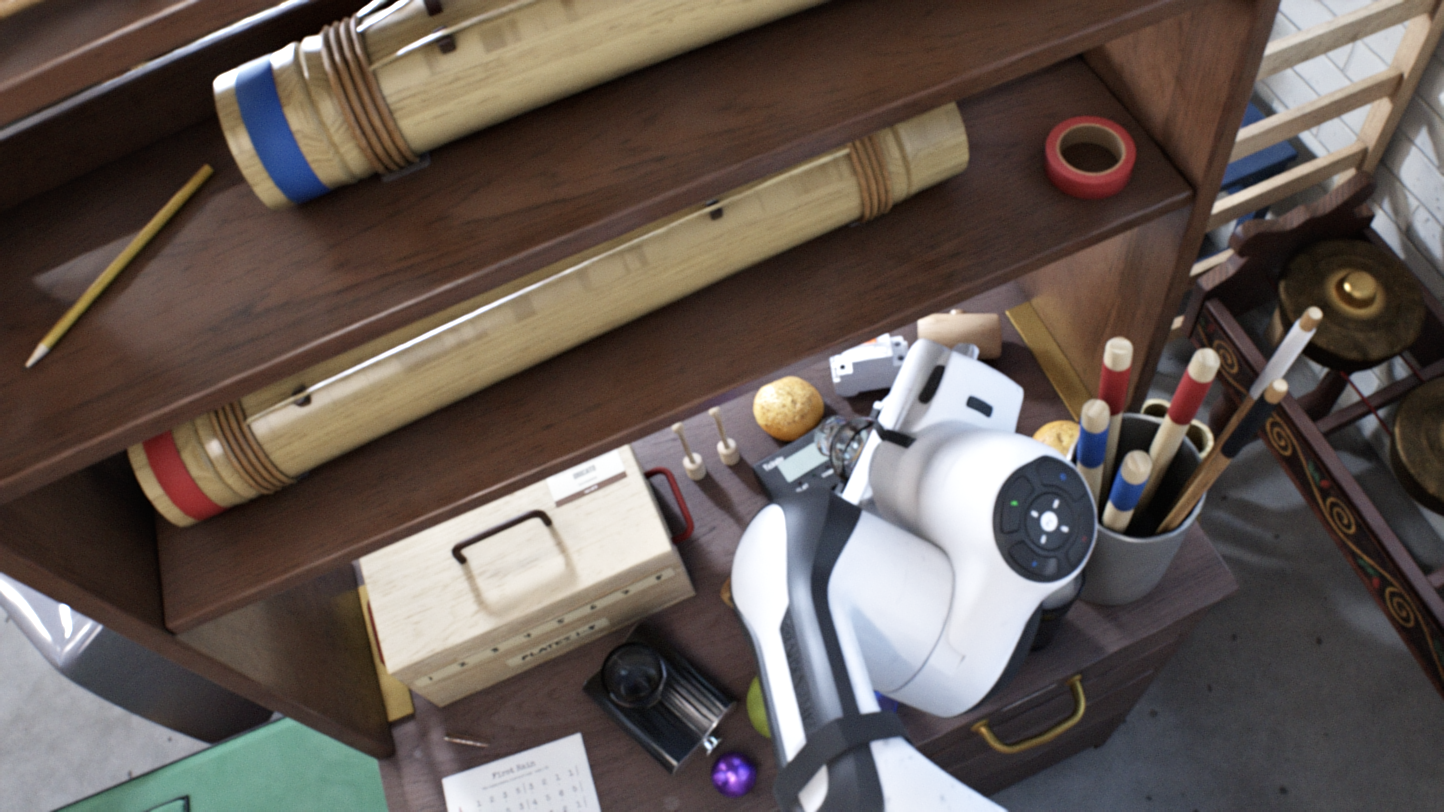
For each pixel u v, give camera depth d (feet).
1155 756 5.545
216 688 4.861
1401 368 5.676
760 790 3.271
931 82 1.938
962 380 2.414
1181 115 2.497
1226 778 5.427
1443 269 5.061
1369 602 5.760
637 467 3.428
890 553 2.024
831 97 1.953
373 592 3.334
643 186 1.908
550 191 1.935
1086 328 3.579
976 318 3.826
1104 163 2.652
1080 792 5.515
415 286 1.871
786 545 1.972
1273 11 2.087
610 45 1.879
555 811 3.320
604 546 3.304
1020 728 3.979
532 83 1.883
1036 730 4.179
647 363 2.546
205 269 1.973
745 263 2.499
